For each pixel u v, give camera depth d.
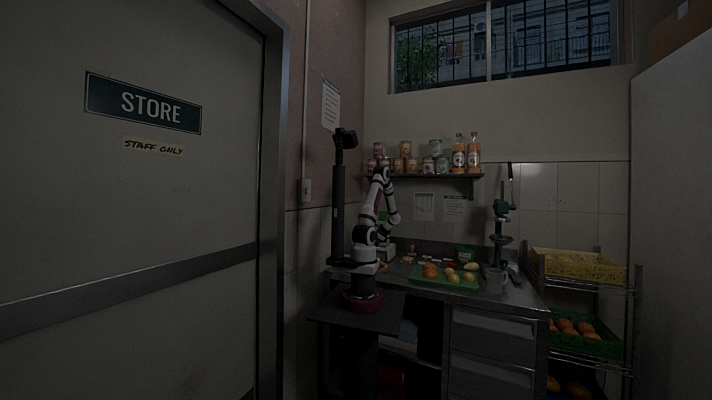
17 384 0.479
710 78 0.804
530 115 1.438
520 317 0.916
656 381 1.001
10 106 0.470
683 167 0.908
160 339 0.727
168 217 0.749
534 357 0.893
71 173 0.552
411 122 1.749
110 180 0.618
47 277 0.518
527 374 0.915
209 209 0.876
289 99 1.097
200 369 0.843
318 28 1.298
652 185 1.064
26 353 0.490
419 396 1.211
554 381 1.219
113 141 0.622
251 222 1.056
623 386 1.230
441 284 1.105
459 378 1.004
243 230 1.017
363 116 1.901
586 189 1.318
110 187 0.618
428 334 1.323
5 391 0.465
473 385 0.980
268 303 1.048
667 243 0.976
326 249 1.419
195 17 0.809
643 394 1.069
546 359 0.877
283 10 1.043
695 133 0.860
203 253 0.856
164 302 0.738
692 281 0.859
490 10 1.597
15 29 0.472
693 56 0.867
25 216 0.490
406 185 1.758
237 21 0.956
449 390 1.020
